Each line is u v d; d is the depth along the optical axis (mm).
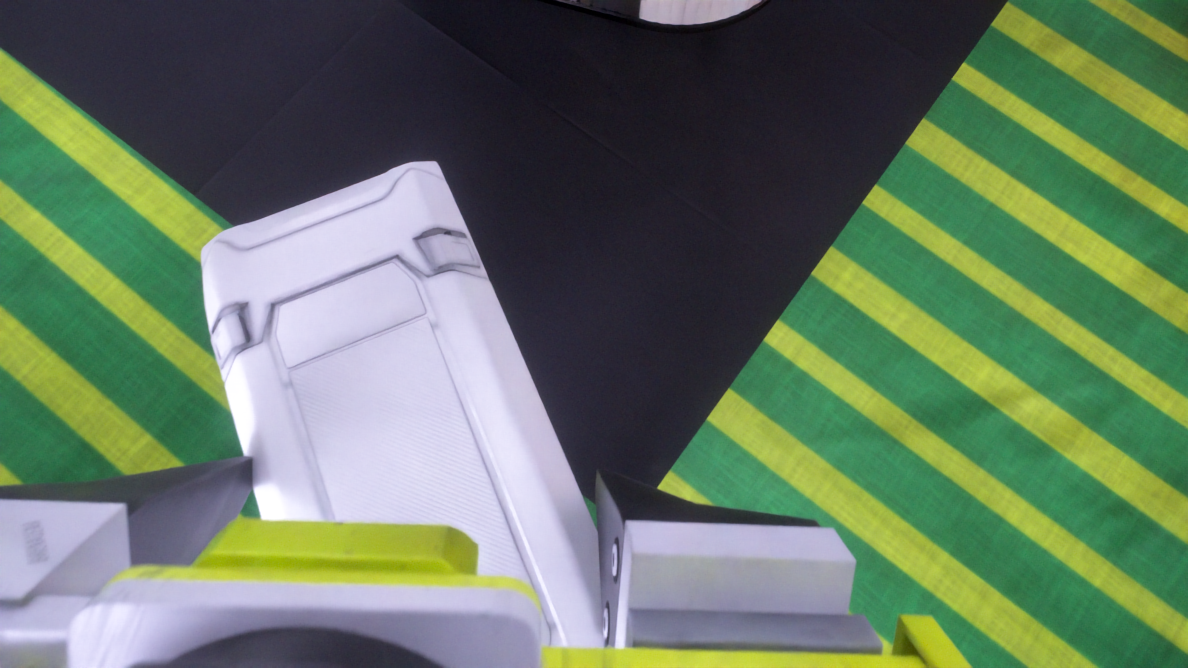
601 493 188
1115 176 359
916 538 313
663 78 364
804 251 344
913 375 331
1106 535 316
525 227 342
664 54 367
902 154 358
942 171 357
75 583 121
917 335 336
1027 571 311
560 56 365
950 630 304
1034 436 326
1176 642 306
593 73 363
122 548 135
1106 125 366
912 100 366
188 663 70
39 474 307
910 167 357
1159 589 311
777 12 376
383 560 102
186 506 158
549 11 371
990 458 323
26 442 310
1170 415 330
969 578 310
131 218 336
